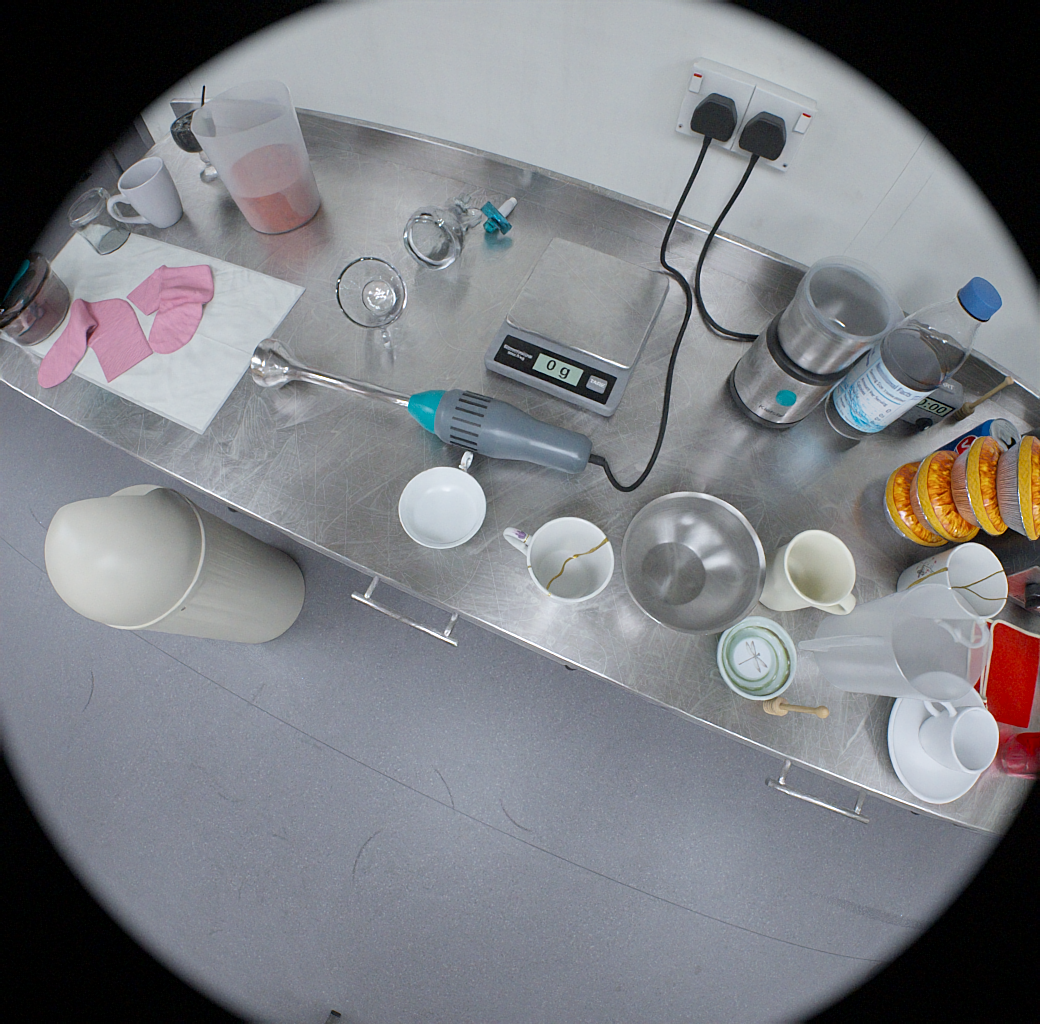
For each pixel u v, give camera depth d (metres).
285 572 1.349
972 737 0.508
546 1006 1.171
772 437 0.652
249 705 1.374
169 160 0.793
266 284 0.703
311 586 1.477
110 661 1.390
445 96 0.650
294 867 1.256
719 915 1.247
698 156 0.554
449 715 1.385
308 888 1.242
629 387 0.667
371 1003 1.157
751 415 0.643
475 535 0.604
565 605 0.582
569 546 0.579
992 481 0.476
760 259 0.679
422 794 1.324
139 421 0.637
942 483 0.529
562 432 0.582
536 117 0.633
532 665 1.430
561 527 0.528
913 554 0.612
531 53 0.549
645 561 0.598
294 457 0.626
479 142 0.705
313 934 1.206
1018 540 0.512
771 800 1.337
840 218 0.582
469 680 1.414
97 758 1.307
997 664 0.568
